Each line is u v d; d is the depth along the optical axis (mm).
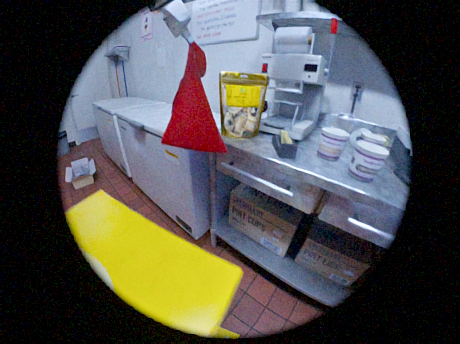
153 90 2113
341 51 788
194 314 146
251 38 1064
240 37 1108
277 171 564
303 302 824
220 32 1187
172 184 1023
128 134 1244
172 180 1001
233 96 633
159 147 952
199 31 1301
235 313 775
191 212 996
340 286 718
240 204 942
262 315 767
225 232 1034
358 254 658
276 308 801
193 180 875
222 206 1248
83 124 2635
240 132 688
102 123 1774
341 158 581
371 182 438
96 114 1874
